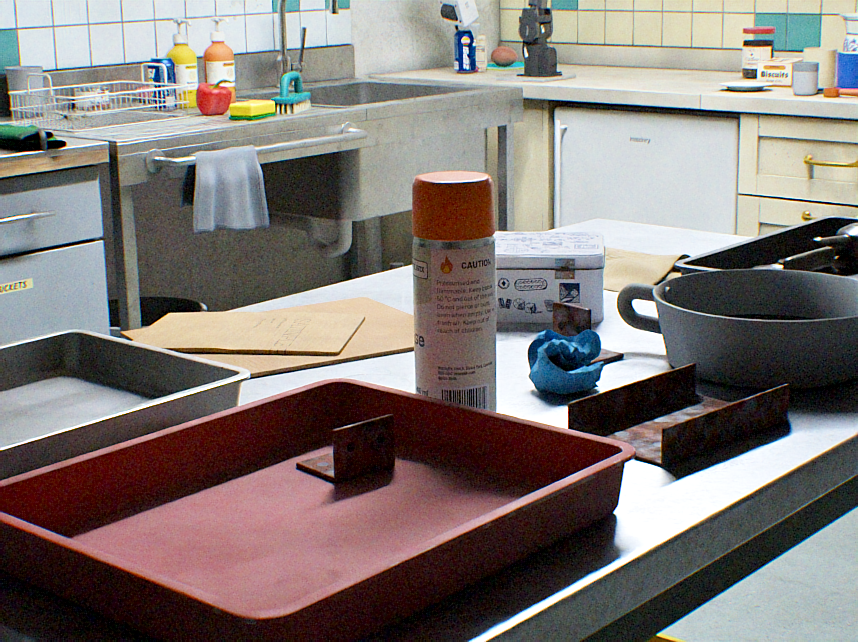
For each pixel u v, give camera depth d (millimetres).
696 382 1320
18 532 894
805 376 1284
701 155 3706
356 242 4330
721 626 2844
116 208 3003
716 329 1286
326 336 1466
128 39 3671
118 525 1004
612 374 1349
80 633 854
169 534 987
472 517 1007
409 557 839
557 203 3970
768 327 1264
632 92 3762
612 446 1023
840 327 1270
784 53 4122
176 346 1435
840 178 3465
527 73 4092
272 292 4176
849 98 3473
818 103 3439
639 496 1050
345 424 1187
